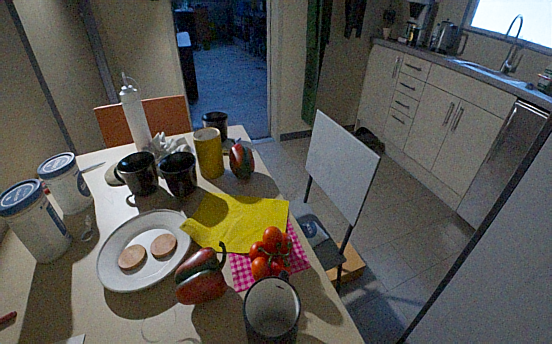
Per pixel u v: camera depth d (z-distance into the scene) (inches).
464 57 78.00
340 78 97.46
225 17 326.63
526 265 16.83
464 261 22.01
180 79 71.72
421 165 84.60
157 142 27.66
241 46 275.75
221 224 19.86
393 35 95.78
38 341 12.22
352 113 111.20
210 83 161.63
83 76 43.92
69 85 37.47
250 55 248.58
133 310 14.21
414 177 91.12
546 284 15.70
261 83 167.98
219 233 19.14
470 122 64.81
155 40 62.67
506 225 17.73
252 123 114.56
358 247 62.72
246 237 18.99
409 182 88.08
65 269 15.71
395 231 68.28
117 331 13.24
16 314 12.99
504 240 18.10
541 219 15.30
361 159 27.56
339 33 85.82
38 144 24.38
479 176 64.72
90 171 24.39
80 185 19.12
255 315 13.02
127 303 14.48
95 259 16.53
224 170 25.50
